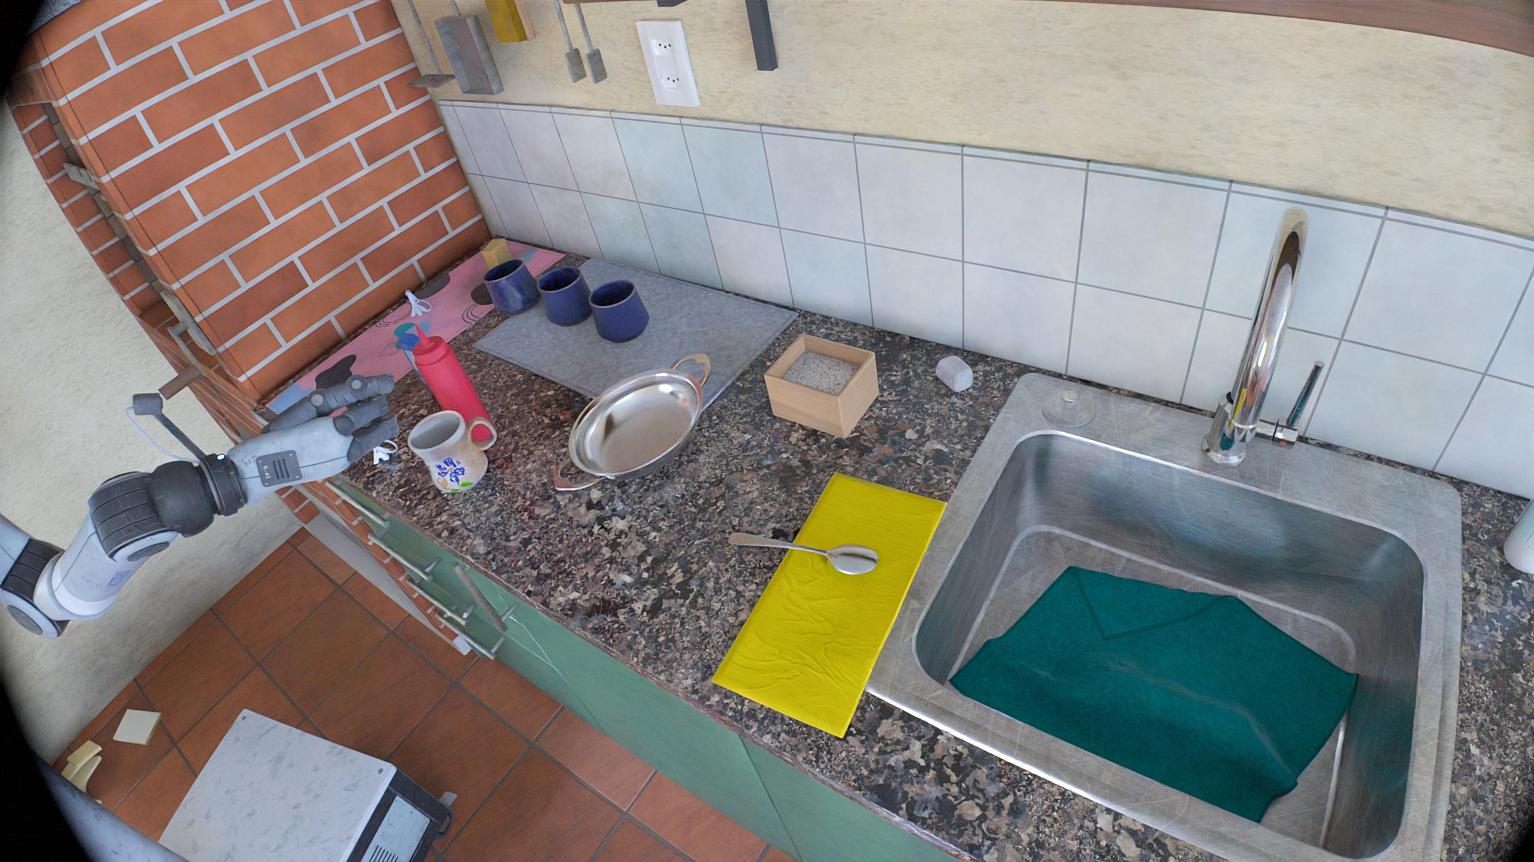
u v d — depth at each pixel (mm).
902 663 727
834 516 877
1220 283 801
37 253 1519
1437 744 570
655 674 760
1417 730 584
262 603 2097
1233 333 829
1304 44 621
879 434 972
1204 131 722
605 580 861
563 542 914
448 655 1878
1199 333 853
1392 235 666
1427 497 759
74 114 921
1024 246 912
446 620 1479
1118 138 776
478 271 1491
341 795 1310
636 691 1051
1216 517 862
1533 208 581
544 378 1179
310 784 1332
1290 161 691
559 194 1380
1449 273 653
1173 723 753
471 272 1493
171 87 1034
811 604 792
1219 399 822
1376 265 692
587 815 1524
